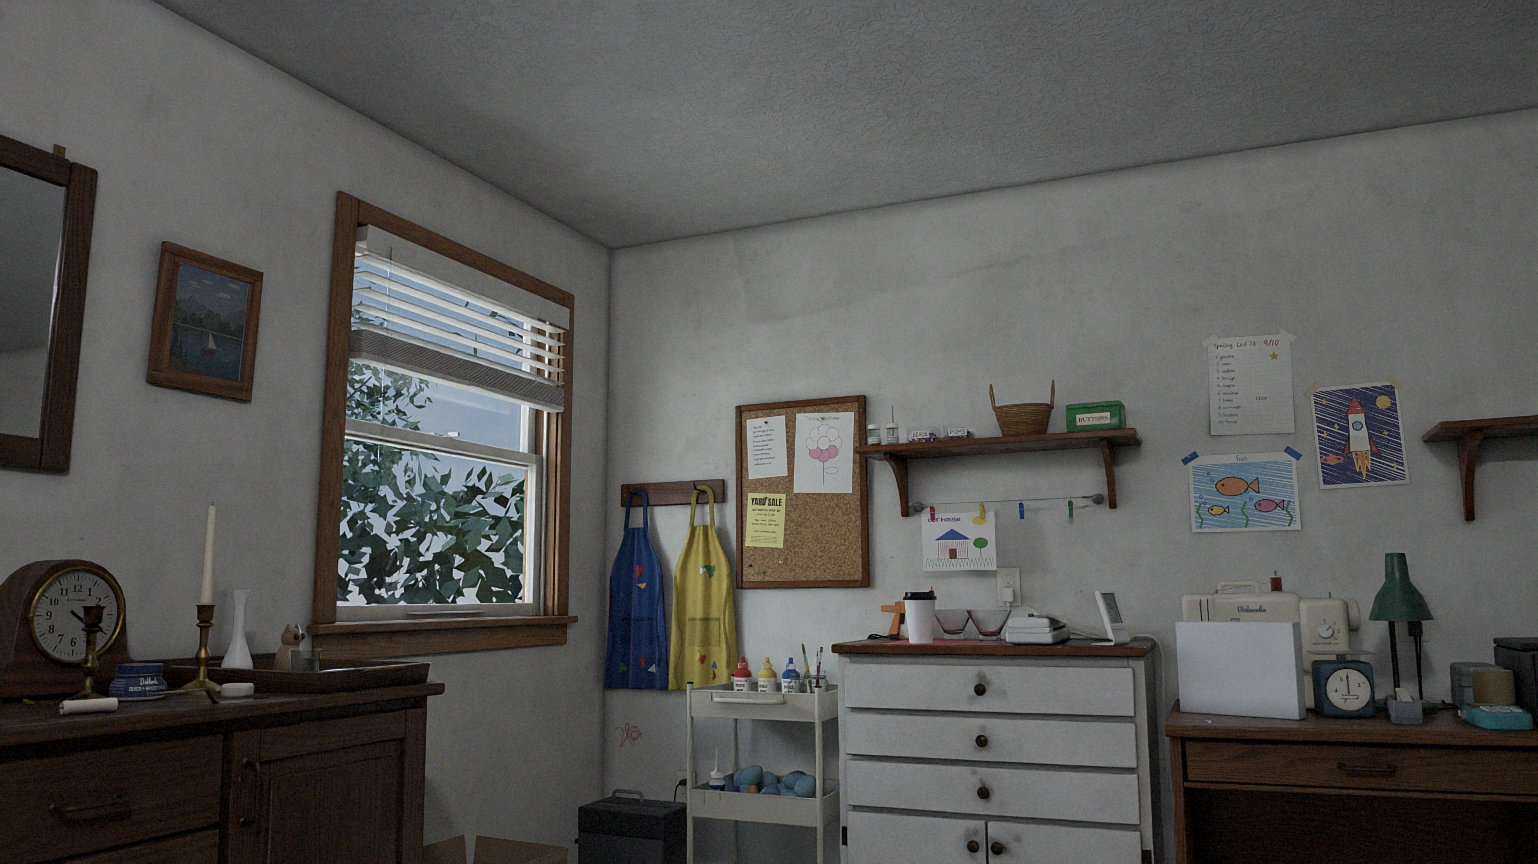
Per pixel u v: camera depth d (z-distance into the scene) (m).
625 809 3.099
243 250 2.354
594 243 3.738
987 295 3.240
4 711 1.557
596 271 3.738
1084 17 2.286
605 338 3.764
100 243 2.038
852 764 2.783
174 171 2.201
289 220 2.482
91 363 2.006
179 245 2.171
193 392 2.212
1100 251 3.117
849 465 3.335
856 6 2.243
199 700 1.751
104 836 1.487
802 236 3.528
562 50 2.416
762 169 3.116
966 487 3.185
